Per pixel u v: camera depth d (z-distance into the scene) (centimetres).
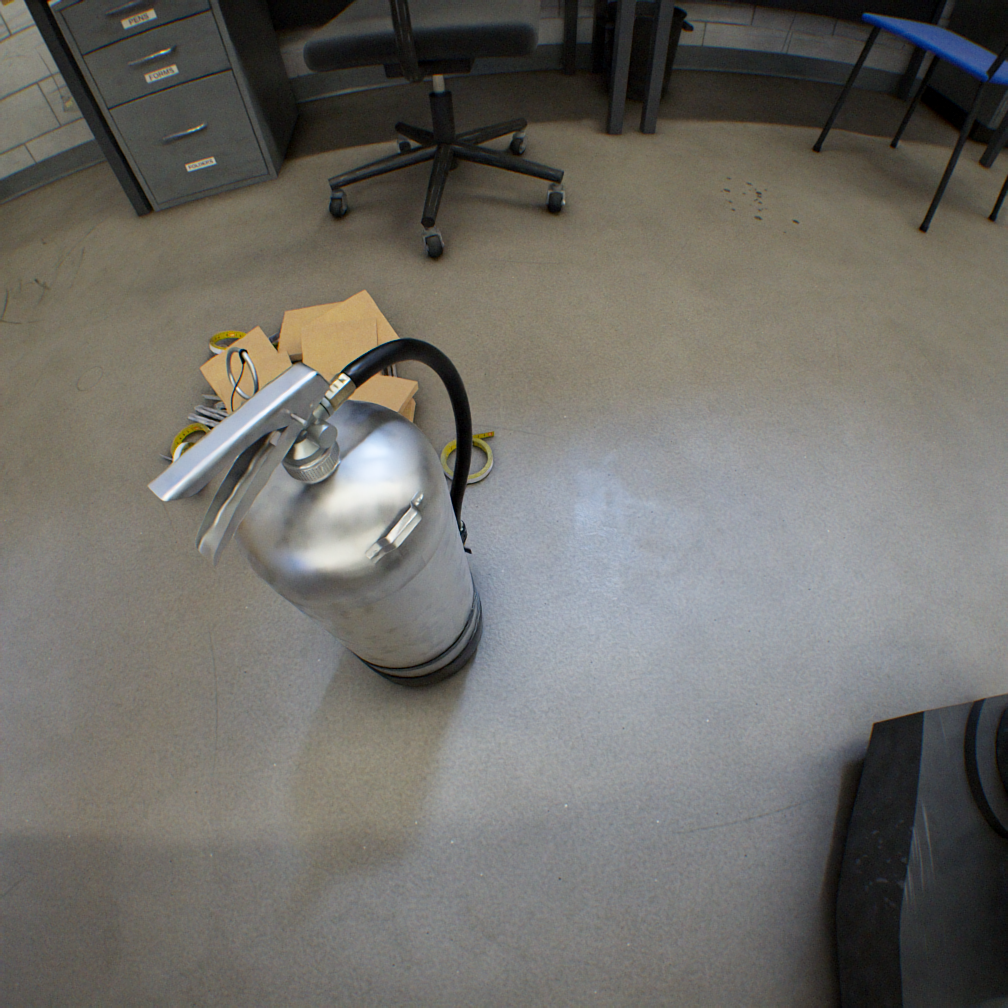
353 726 67.8
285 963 54.1
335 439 34.3
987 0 118.7
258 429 29.0
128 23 85.4
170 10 86.3
